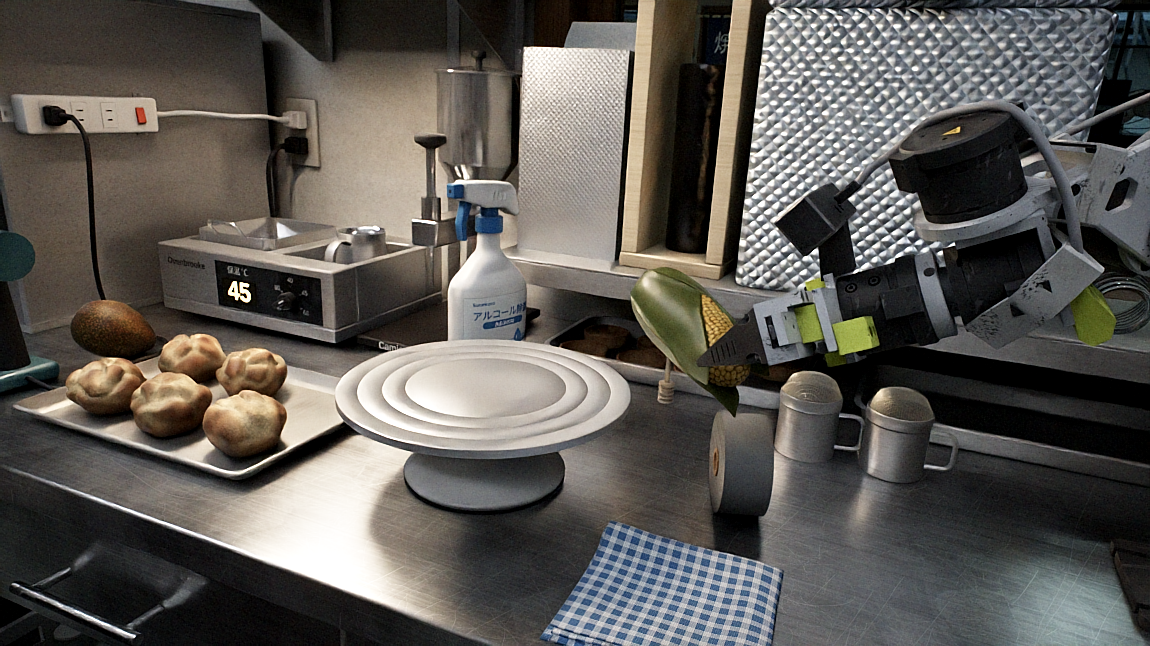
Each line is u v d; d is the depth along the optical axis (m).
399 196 1.375
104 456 0.757
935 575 0.635
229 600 0.676
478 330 0.916
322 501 0.695
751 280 0.919
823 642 0.548
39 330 1.094
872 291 0.501
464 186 0.871
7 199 1.029
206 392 0.814
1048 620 0.587
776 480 0.778
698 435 0.872
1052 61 0.748
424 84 1.295
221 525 0.651
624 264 1.003
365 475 0.745
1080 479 0.818
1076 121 0.753
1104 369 0.773
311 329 1.090
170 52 1.205
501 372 0.767
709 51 7.623
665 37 0.956
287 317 1.103
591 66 0.974
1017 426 0.944
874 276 0.506
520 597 0.578
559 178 1.027
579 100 0.990
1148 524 0.735
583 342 1.117
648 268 0.989
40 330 1.095
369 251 1.181
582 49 0.975
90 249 1.141
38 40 1.032
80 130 1.010
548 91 1.006
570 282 0.995
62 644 1.393
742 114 0.910
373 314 1.146
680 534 0.673
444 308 1.244
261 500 0.692
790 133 0.859
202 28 1.249
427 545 0.637
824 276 0.519
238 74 1.327
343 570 0.599
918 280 0.486
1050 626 0.581
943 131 0.459
